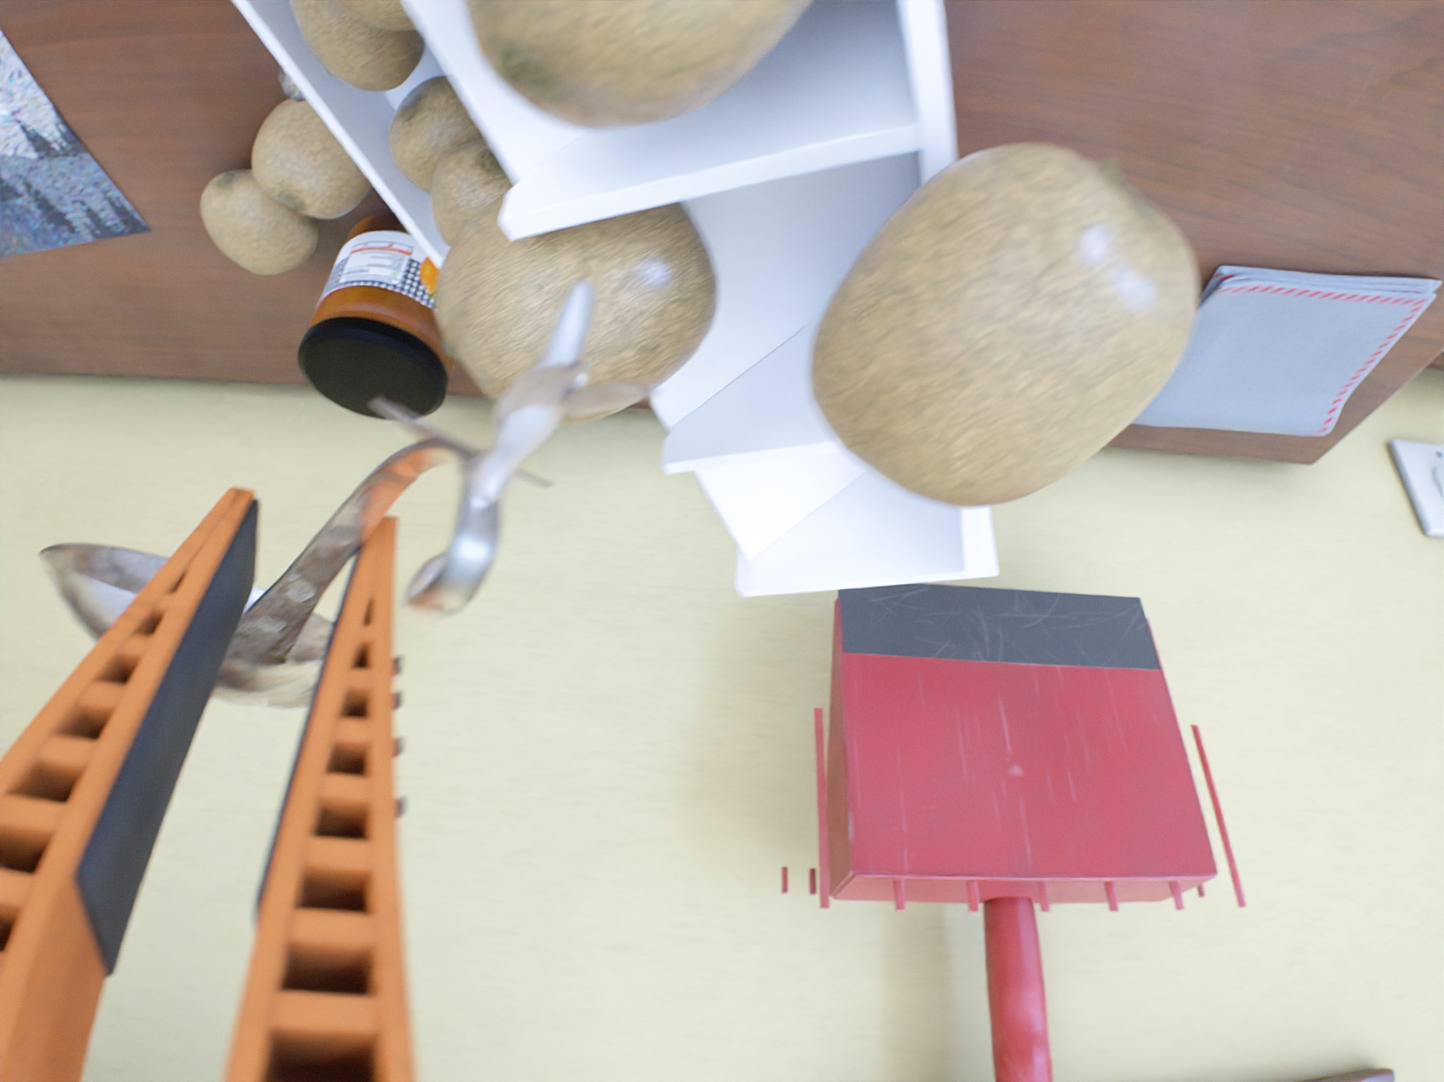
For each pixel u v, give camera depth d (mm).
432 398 363
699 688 425
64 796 82
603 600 447
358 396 363
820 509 237
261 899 77
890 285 93
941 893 335
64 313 428
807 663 437
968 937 373
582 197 114
